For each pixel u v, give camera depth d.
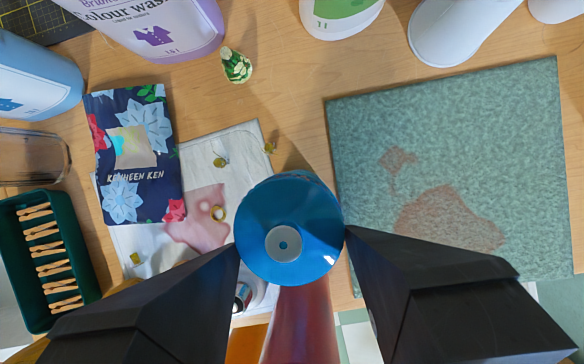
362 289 0.118
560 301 0.905
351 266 0.316
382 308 0.084
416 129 0.293
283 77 0.309
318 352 0.164
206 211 0.336
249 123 0.318
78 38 0.333
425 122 0.291
